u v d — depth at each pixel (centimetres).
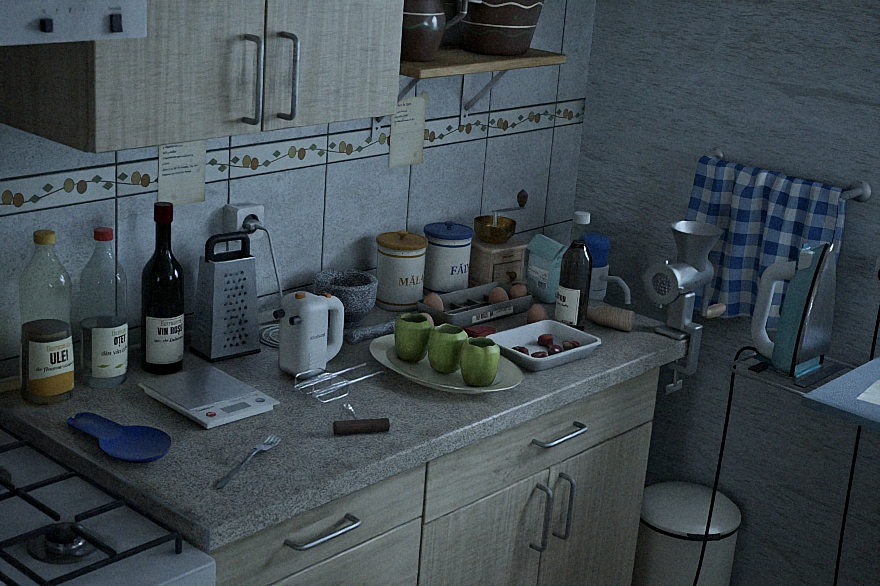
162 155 238.3
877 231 286.6
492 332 267.0
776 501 315.8
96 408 221.9
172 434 214.7
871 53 280.2
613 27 321.6
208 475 202.0
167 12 192.6
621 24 319.9
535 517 257.8
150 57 192.5
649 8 314.0
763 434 314.8
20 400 222.7
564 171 332.0
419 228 296.4
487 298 287.3
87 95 188.5
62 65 190.7
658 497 312.8
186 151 242.1
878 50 279.1
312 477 204.0
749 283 301.8
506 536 251.9
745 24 298.3
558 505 263.1
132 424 217.1
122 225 236.0
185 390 226.4
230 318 245.1
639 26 316.7
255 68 207.6
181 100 198.6
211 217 250.8
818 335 261.4
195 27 197.0
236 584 199.7
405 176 288.4
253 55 206.6
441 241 284.8
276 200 262.0
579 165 335.9
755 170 294.8
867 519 300.9
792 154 296.5
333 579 216.6
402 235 277.8
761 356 269.2
